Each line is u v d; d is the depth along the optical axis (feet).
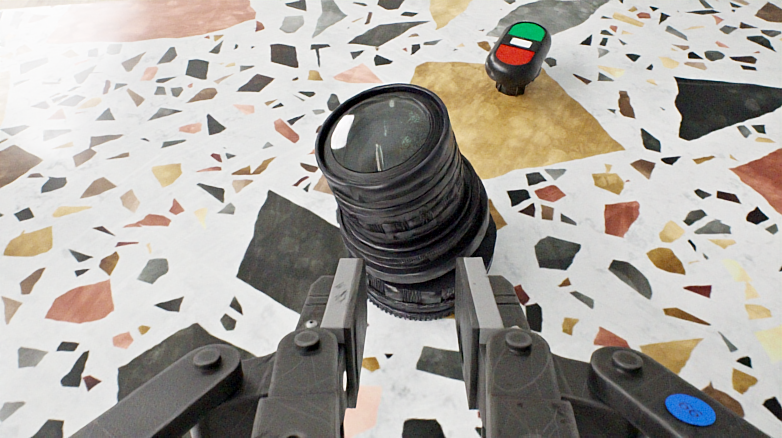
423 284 0.623
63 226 0.803
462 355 0.410
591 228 0.775
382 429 0.595
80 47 1.131
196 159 0.893
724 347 0.648
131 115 0.975
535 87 1.000
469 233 0.597
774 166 0.848
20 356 0.664
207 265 0.749
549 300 0.698
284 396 0.260
